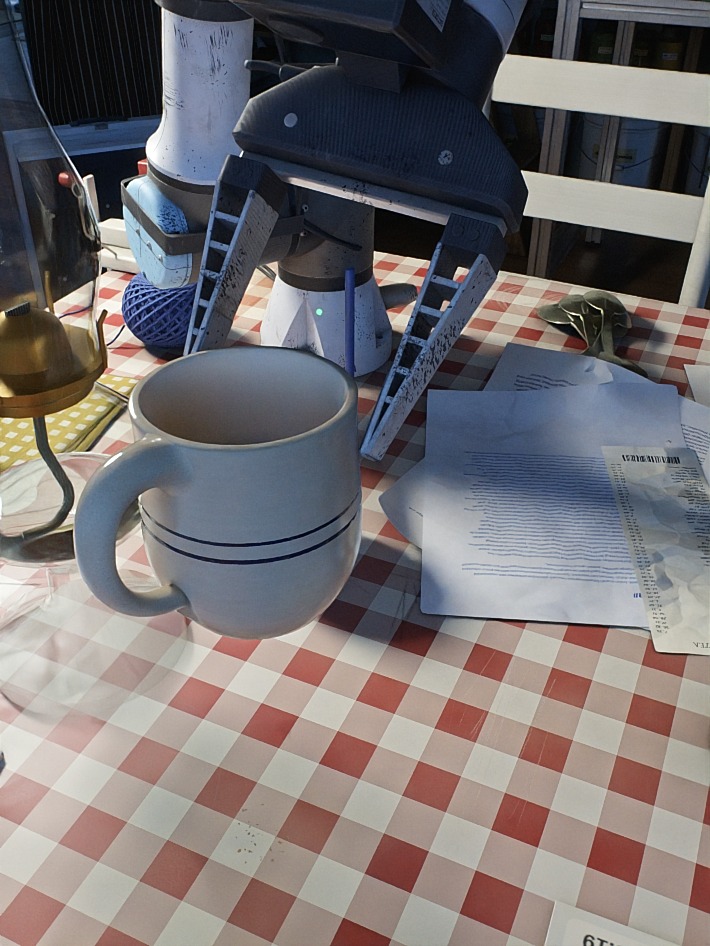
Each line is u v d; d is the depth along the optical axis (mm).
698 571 652
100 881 464
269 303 886
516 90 1264
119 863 472
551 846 481
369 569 656
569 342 939
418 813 497
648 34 3256
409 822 492
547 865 472
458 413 820
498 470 752
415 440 791
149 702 558
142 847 480
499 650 593
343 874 468
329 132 367
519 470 751
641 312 996
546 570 653
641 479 741
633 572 652
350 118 365
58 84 3692
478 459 765
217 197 387
